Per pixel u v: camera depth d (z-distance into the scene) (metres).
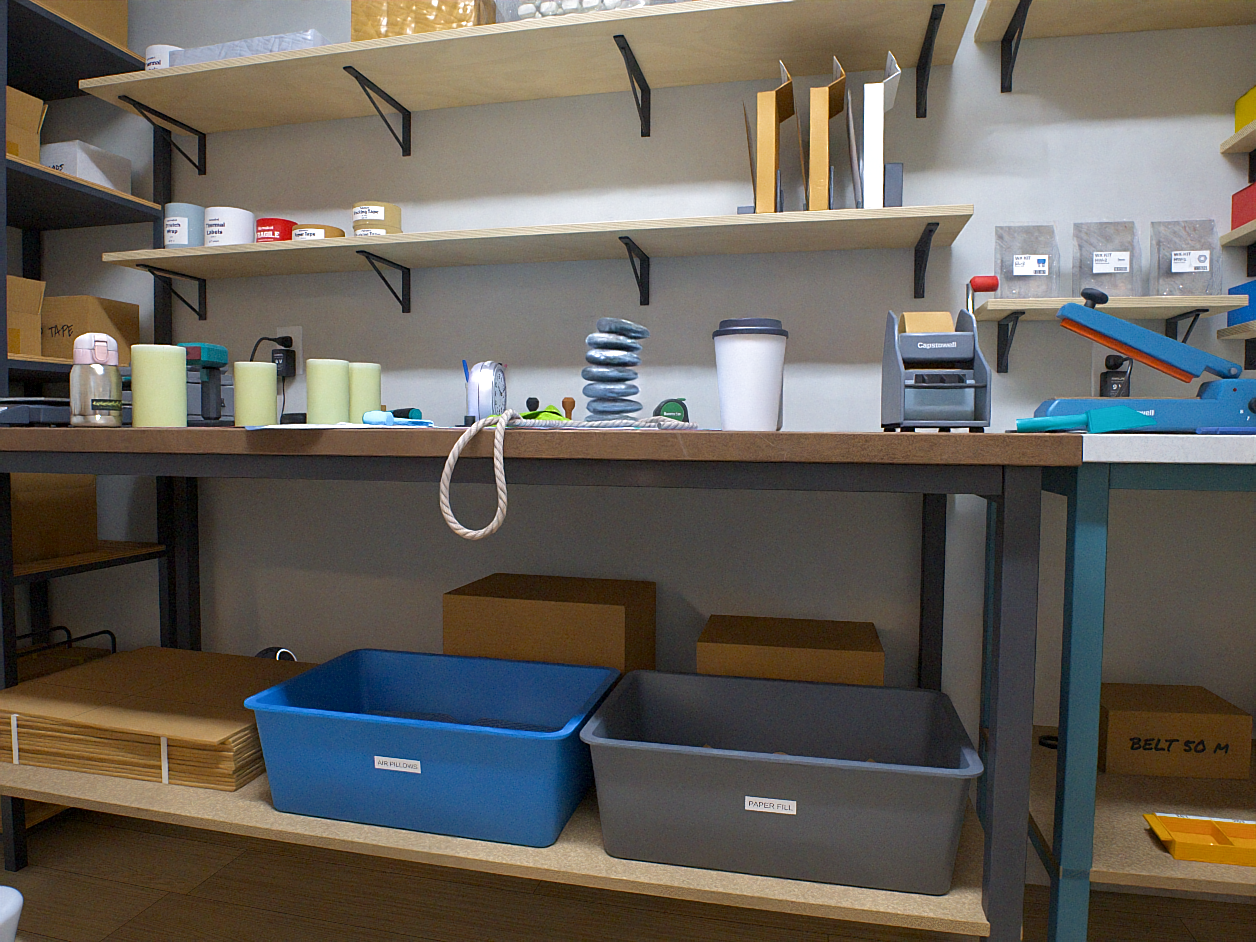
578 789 1.181
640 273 1.707
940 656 1.538
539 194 1.756
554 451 0.959
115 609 2.060
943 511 1.526
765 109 1.439
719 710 1.289
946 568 1.600
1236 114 1.434
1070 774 1.021
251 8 1.899
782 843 0.996
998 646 0.898
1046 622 1.562
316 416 1.465
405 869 1.629
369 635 1.895
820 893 0.972
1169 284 1.387
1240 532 1.478
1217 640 1.494
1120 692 1.397
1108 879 1.016
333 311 1.881
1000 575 0.897
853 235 1.497
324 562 1.914
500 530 1.809
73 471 1.177
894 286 1.600
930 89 1.568
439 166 1.806
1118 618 1.532
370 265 1.796
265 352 1.926
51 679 1.480
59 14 1.636
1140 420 0.984
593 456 0.949
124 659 1.621
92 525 1.834
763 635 1.447
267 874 1.597
